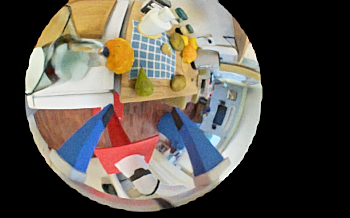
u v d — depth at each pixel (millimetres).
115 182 524
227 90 1799
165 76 319
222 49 337
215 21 123
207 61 324
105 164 231
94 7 93
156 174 873
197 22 231
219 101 2196
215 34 239
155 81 298
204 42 426
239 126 917
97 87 209
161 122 1631
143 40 230
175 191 78
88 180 336
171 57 318
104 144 1091
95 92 222
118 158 265
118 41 121
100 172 647
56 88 124
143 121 1453
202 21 197
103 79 214
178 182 504
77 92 186
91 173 533
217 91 2289
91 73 189
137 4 161
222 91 2052
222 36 202
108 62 136
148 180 164
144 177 181
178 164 3713
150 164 1102
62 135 605
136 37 213
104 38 179
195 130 54
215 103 2384
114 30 186
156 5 132
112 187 368
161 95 332
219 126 2033
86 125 53
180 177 612
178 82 295
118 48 121
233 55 293
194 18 207
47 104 102
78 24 99
